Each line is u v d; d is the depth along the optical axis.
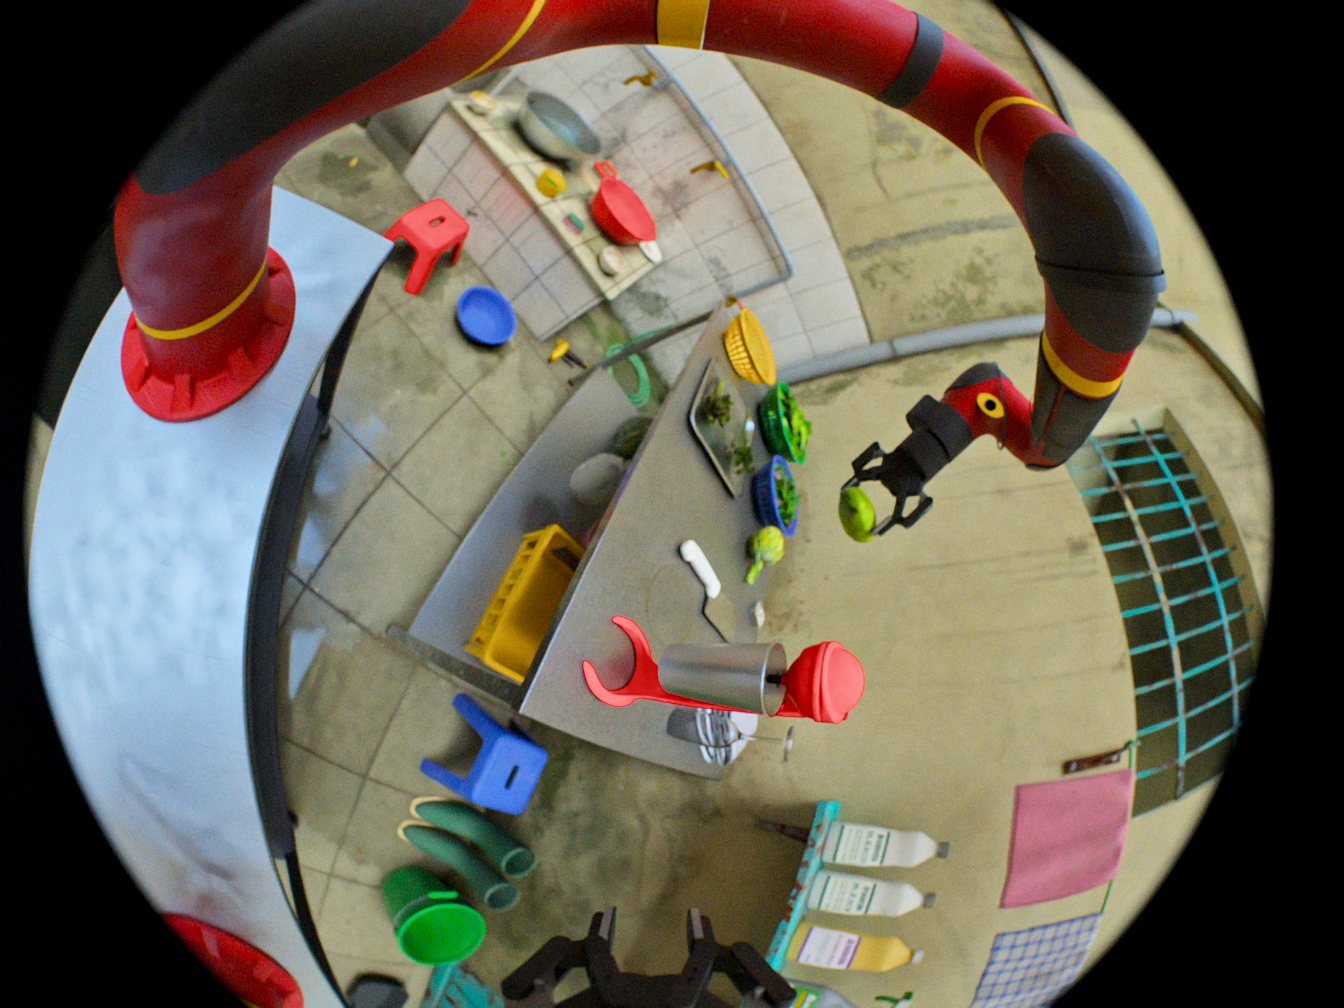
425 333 0.997
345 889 0.472
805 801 0.601
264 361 0.191
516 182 0.841
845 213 1.042
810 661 0.316
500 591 0.918
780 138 0.876
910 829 0.436
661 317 1.763
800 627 0.898
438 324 1.035
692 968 0.090
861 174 0.875
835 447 1.243
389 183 0.788
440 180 0.849
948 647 0.628
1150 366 0.383
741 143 0.946
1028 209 0.083
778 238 1.221
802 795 0.614
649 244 1.404
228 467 0.175
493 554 0.958
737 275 1.456
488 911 0.674
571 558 1.182
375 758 0.726
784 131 0.844
